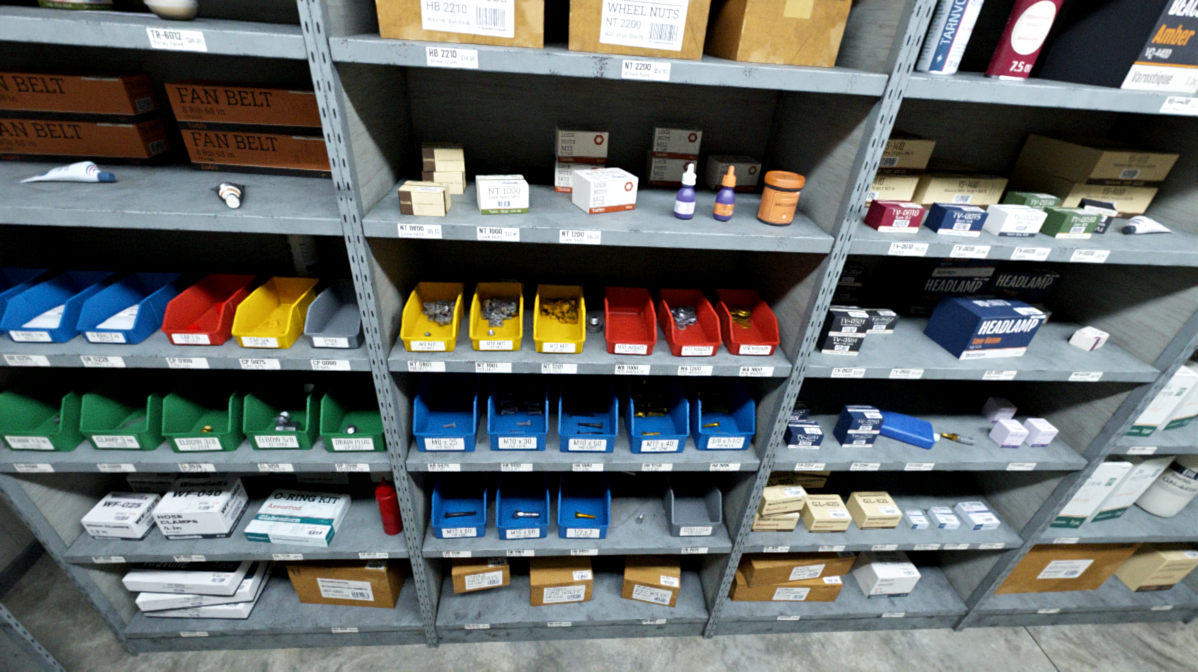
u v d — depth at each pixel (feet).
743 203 3.729
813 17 2.834
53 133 3.427
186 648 5.244
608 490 4.798
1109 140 4.194
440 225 3.011
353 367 3.505
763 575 5.370
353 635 5.303
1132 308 4.219
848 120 3.137
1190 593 6.097
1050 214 3.515
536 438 4.090
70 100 3.344
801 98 3.735
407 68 3.827
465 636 5.443
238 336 3.433
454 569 5.065
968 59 4.030
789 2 2.785
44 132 3.418
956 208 3.366
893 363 3.844
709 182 4.062
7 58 3.643
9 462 3.770
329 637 5.296
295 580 5.126
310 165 3.552
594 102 4.031
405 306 3.623
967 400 5.176
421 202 3.049
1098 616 6.048
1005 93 2.808
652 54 2.756
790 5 2.793
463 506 5.022
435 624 5.247
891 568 5.682
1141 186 3.906
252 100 3.344
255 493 5.015
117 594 4.962
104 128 3.443
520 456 4.138
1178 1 2.779
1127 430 4.297
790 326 3.833
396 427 3.796
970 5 2.896
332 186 3.466
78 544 4.445
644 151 4.254
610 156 4.259
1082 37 3.184
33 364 3.338
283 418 4.181
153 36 2.433
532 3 2.686
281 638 5.252
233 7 3.565
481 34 2.730
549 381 5.010
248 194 3.221
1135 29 2.921
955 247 3.293
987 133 4.348
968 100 2.817
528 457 4.134
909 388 5.291
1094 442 4.471
